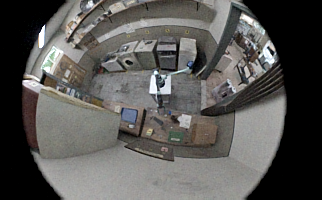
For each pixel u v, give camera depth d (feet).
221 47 2.531
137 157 1.548
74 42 3.877
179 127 3.265
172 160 1.579
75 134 0.719
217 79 6.029
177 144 3.069
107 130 1.521
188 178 0.851
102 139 1.350
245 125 1.091
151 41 5.302
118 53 5.861
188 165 1.362
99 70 9.581
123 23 3.937
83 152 0.801
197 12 2.066
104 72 9.513
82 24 2.517
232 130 1.697
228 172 0.608
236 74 5.492
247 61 3.024
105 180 0.522
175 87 6.771
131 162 1.257
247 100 1.085
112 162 1.030
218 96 5.093
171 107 6.375
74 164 0.432
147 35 5.299
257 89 0.625
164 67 6.824
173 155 1.897
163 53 5.125
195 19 2.707
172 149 2.429
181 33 4.404
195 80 6.529
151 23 3.999
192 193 0.446
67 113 0.607
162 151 2.138
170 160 1.590
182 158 1.790
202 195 0.340
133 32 5.017
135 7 2.490
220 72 6.111
